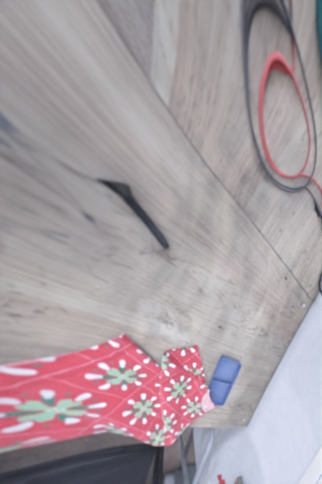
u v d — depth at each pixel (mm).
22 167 119
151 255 168
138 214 141
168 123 138
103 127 125
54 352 154
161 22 127
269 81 168
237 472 478
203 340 280
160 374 237
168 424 259
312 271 402
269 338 404
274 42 162
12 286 133
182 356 258
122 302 166
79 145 123
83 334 158
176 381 251
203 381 314
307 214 312
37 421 163
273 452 406
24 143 118
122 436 757
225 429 588
